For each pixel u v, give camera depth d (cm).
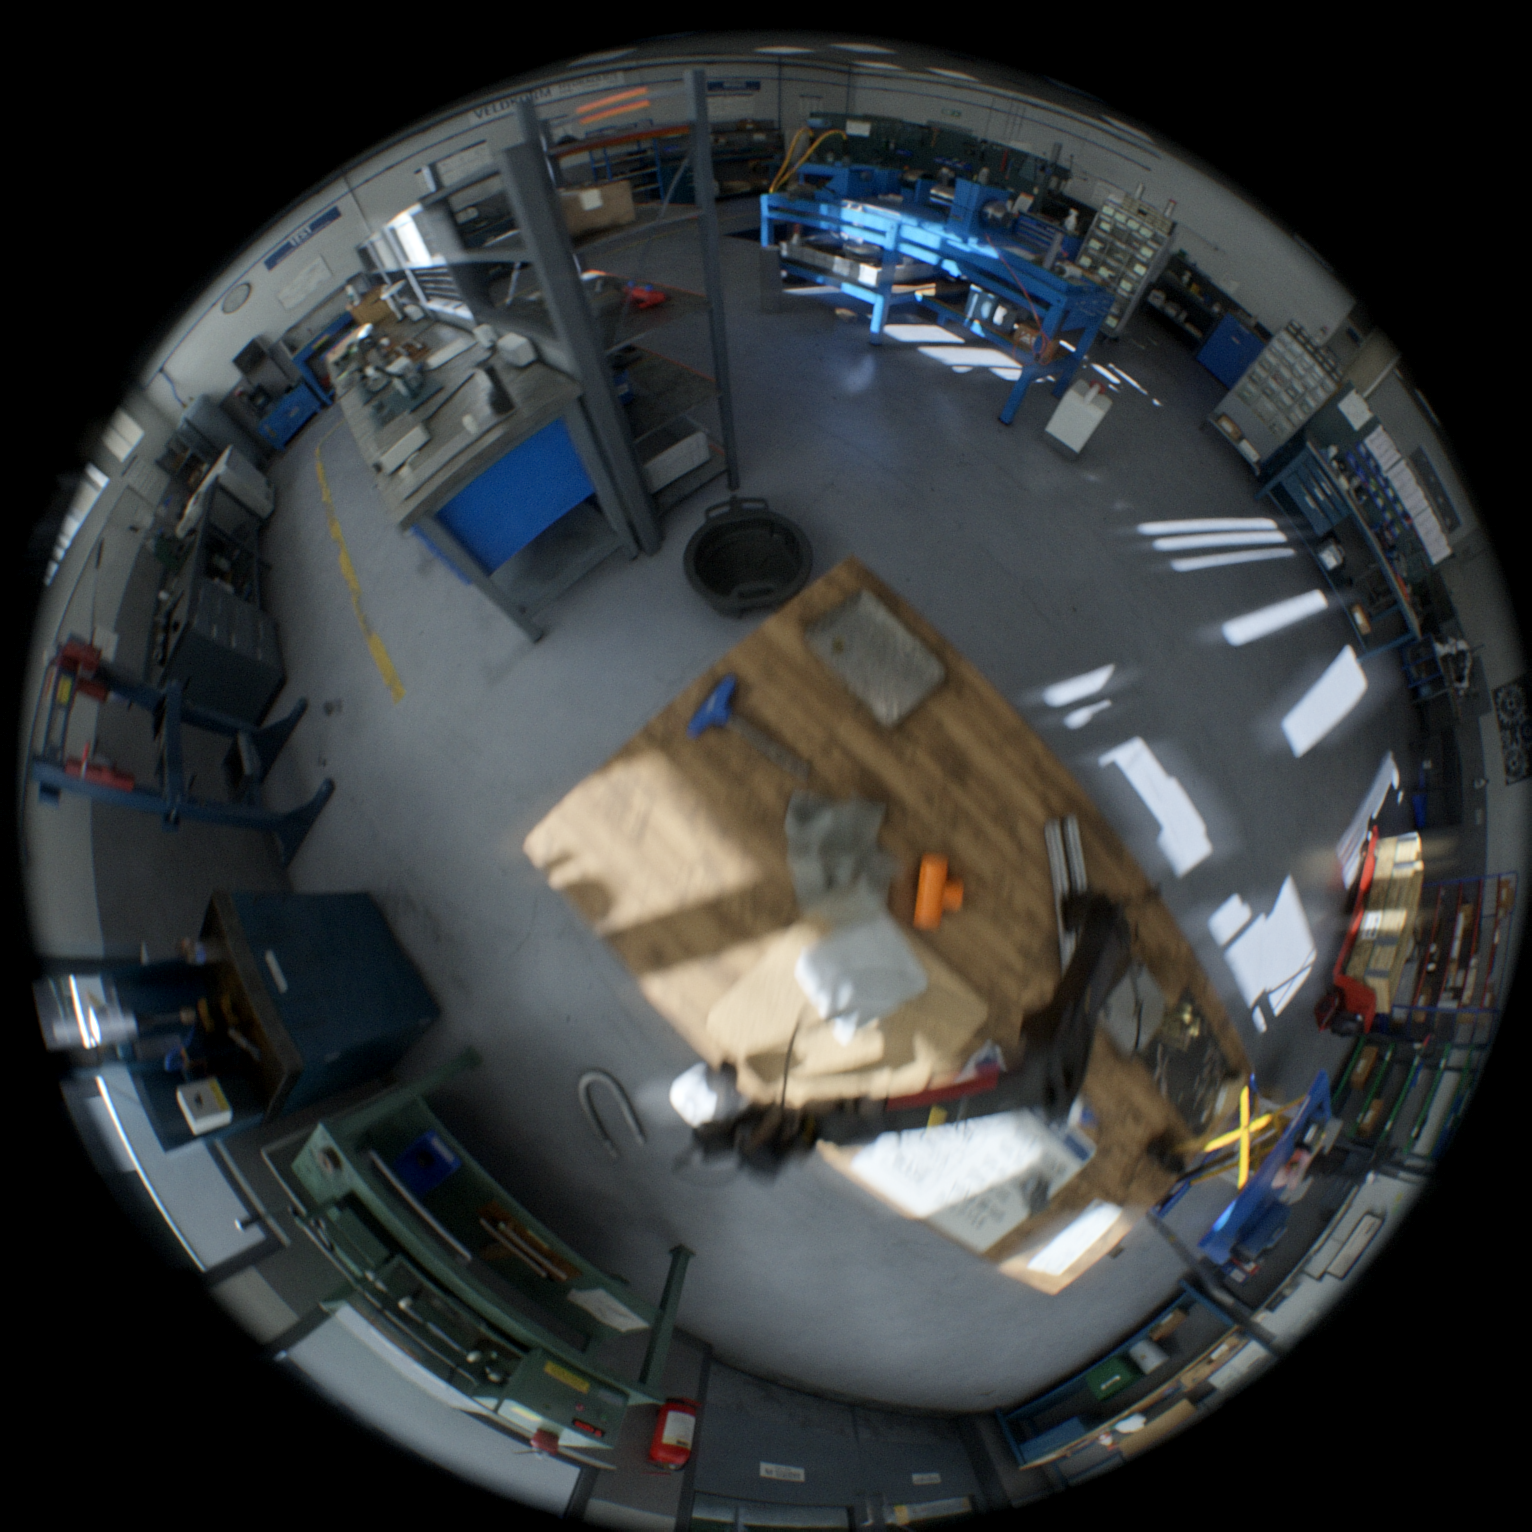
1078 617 171.1
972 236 98.2
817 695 74.8
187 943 55.7
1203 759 162.0
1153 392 211.2
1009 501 180.3
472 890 153.4
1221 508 190.3
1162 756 162.0
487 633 169.1
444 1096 139.3
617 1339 94.0
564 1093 142.0
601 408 98.2
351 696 165.9
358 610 173.3
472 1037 144.4
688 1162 138.3
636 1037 146.3
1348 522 218.9
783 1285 126.8
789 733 73.8
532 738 162.1
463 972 148.4
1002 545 175.9
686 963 68.5
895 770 73.0
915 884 70.4
